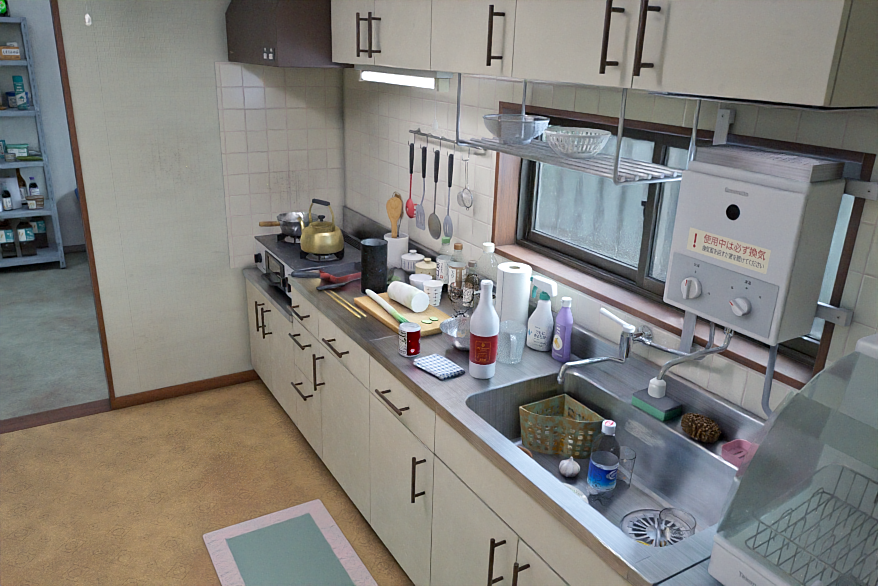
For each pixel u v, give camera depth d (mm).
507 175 2390
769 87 1109
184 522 2544
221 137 3161
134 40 2862
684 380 1785
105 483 2750
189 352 3405
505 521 1637
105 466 2859
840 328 1416
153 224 3129
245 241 3373
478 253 2555
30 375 3602
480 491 1718
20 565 2308
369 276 2538
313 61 2571
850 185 1332
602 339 2024
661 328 1838
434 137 2626
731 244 1429
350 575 2305
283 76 3219
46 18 5073
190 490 2726
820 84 1038
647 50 1311
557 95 2052
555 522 1461
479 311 1903
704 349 1650
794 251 1314
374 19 2203
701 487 1661
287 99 3262
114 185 2995
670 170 1659
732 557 1175
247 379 3604
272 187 3358
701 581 1229
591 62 1442
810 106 1187
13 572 2277
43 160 4968
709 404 1709
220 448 3013
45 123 5278
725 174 1430
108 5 2775
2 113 4756
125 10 2811
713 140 1584
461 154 2553
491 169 2402
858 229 1354
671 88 1276
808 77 1052
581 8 1443
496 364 2051
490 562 1642
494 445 1633
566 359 2074
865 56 1054
